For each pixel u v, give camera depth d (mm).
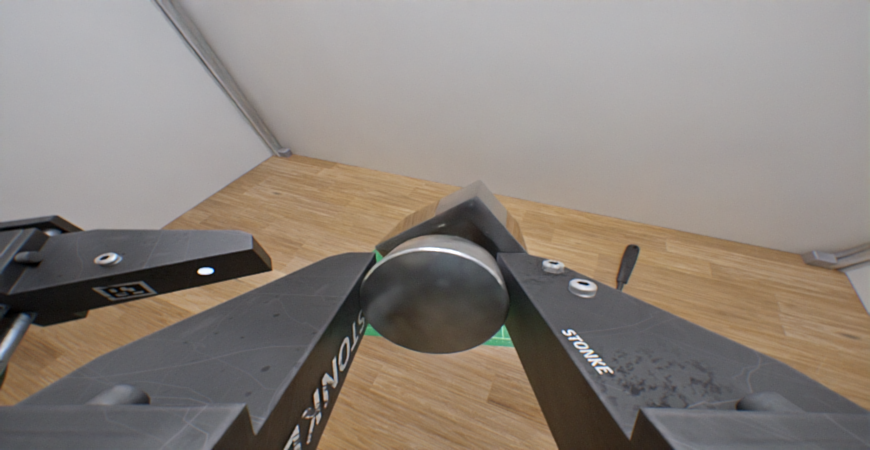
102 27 492
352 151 779
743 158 441
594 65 400
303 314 60
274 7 487
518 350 76
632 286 533
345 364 67
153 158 626
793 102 360
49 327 523
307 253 619
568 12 358
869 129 358
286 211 715
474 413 405
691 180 505
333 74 570
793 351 445
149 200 648
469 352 463
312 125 739
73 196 537
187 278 118
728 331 470
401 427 397
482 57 442
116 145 564
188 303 546
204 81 658
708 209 547
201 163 719
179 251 113
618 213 640
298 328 55
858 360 432
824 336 458
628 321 58
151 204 655
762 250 577
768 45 323
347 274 81
